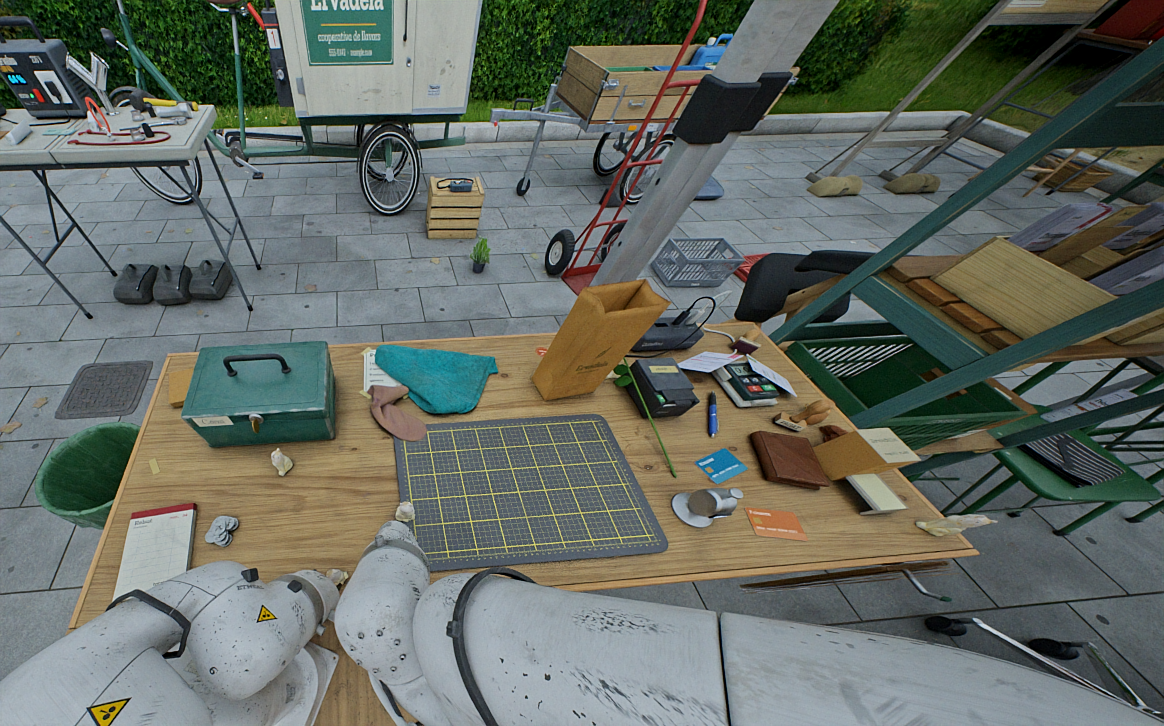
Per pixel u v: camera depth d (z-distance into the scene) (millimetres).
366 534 476
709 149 488
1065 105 3225
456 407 572
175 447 550
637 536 472
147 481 518
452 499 500
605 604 116
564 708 99
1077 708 53
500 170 2896
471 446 548
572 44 3126
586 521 483
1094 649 967
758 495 509
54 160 1233
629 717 87
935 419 676
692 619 96
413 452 542
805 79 3486
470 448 546
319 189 2698
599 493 506
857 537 476
